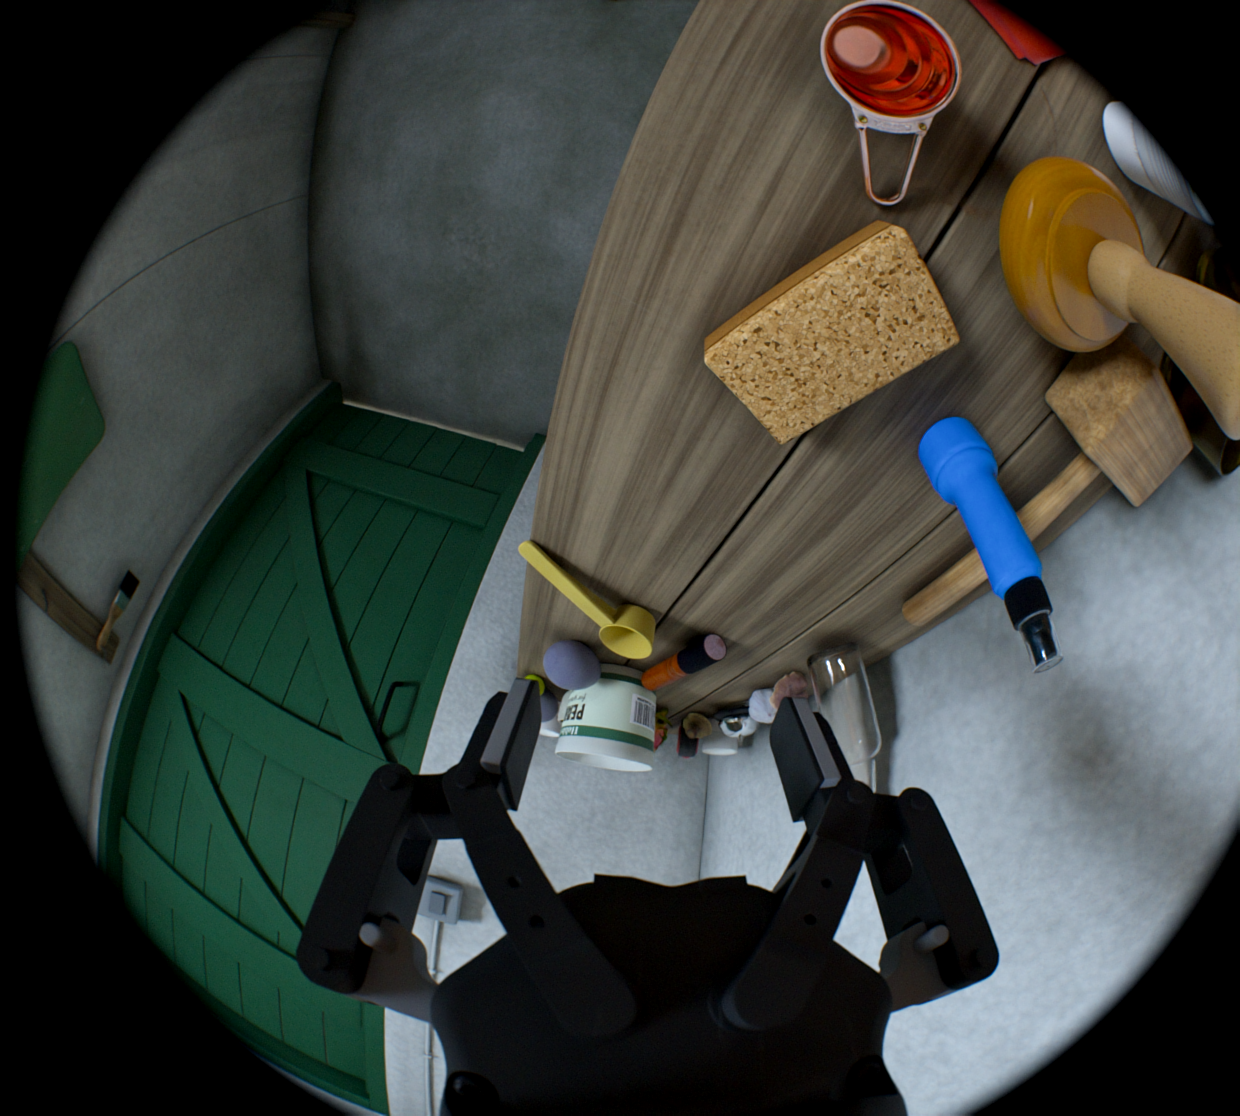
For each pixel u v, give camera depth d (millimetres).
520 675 610
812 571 318
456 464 1143
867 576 316
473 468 1157
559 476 265
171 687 403
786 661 461
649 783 746
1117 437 106
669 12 254
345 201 561
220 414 599
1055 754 188
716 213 129
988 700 283
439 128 463
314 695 633
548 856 591
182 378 405
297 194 458
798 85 73
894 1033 131
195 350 414
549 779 686
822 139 92
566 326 942
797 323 142
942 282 130
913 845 63
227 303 453
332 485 932
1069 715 189
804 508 265
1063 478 168
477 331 951
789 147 99
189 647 482
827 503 258
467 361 1030
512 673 788
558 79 404
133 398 258
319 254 672
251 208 340
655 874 628
